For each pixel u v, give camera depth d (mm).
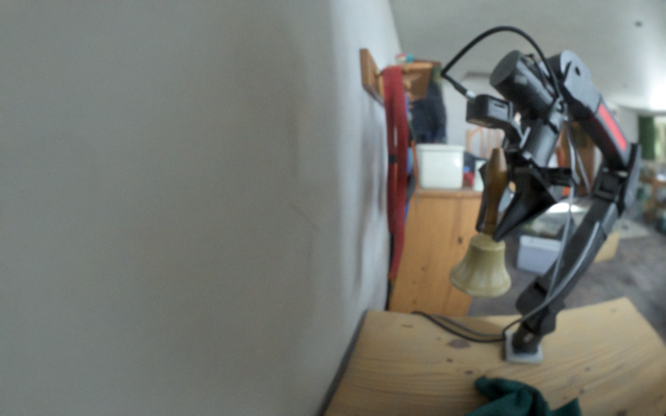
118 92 58
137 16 56
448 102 4080
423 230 890
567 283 181
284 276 177
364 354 359
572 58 150
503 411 137
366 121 457
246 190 135
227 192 120
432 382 269
